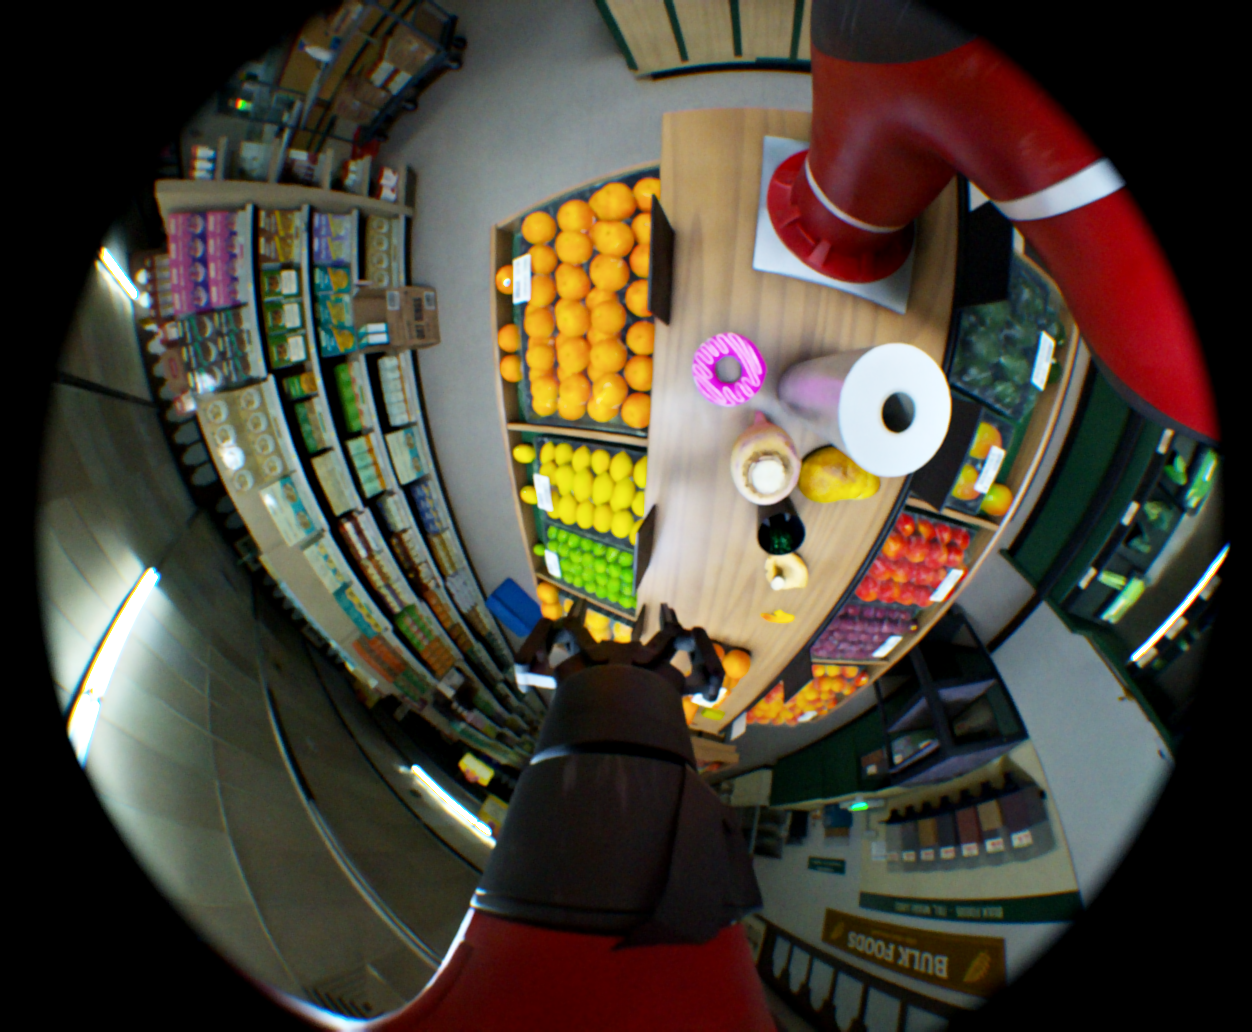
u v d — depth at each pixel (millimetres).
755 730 2729
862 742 1615
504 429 706
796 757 2601
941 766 464
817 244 173
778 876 1656
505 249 451
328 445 1190
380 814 1531
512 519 2168
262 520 902
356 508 1548
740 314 281
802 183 118
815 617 476
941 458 208
